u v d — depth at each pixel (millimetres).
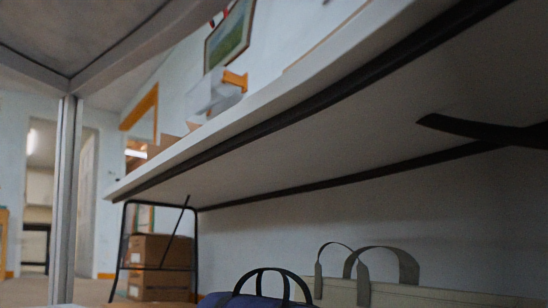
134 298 2131
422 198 998
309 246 1313
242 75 1756
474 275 934
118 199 1703
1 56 519
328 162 950
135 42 468
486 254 926
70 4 434
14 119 3518
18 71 541
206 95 1879
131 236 2240
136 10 435
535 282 897
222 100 1802
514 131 644
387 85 583
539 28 562
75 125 633
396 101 637
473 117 765
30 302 1893
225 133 790
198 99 1952
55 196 633
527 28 555
